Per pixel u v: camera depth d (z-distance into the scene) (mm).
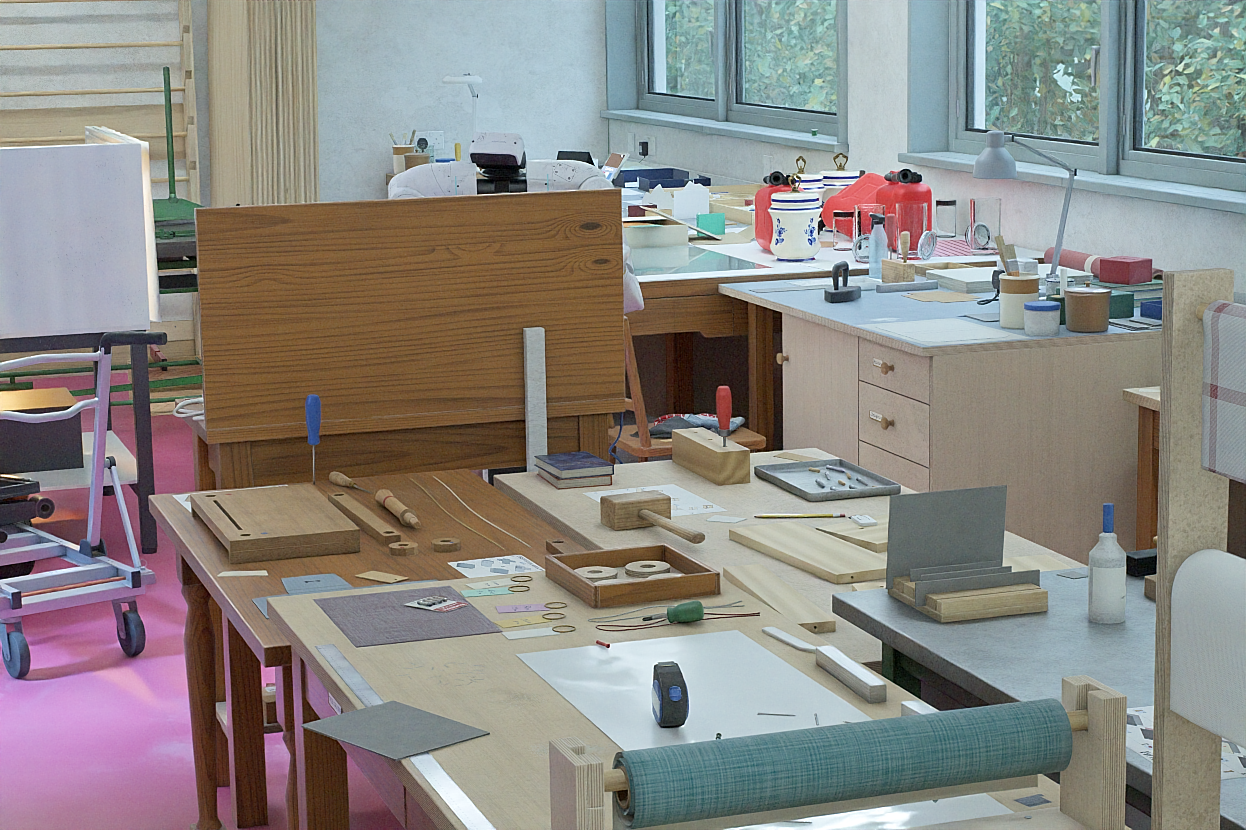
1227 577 2408
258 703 5238
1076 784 2693
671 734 3081
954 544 3639
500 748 3042
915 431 6399
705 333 7606
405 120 11856
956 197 8655
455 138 11952
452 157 11962
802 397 7101
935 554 3633
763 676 3328
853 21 9367
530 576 3899
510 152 5910
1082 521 6489
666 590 3745
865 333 6579
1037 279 6521
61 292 7575
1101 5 7774
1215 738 2547
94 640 6806
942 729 2584
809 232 7897
